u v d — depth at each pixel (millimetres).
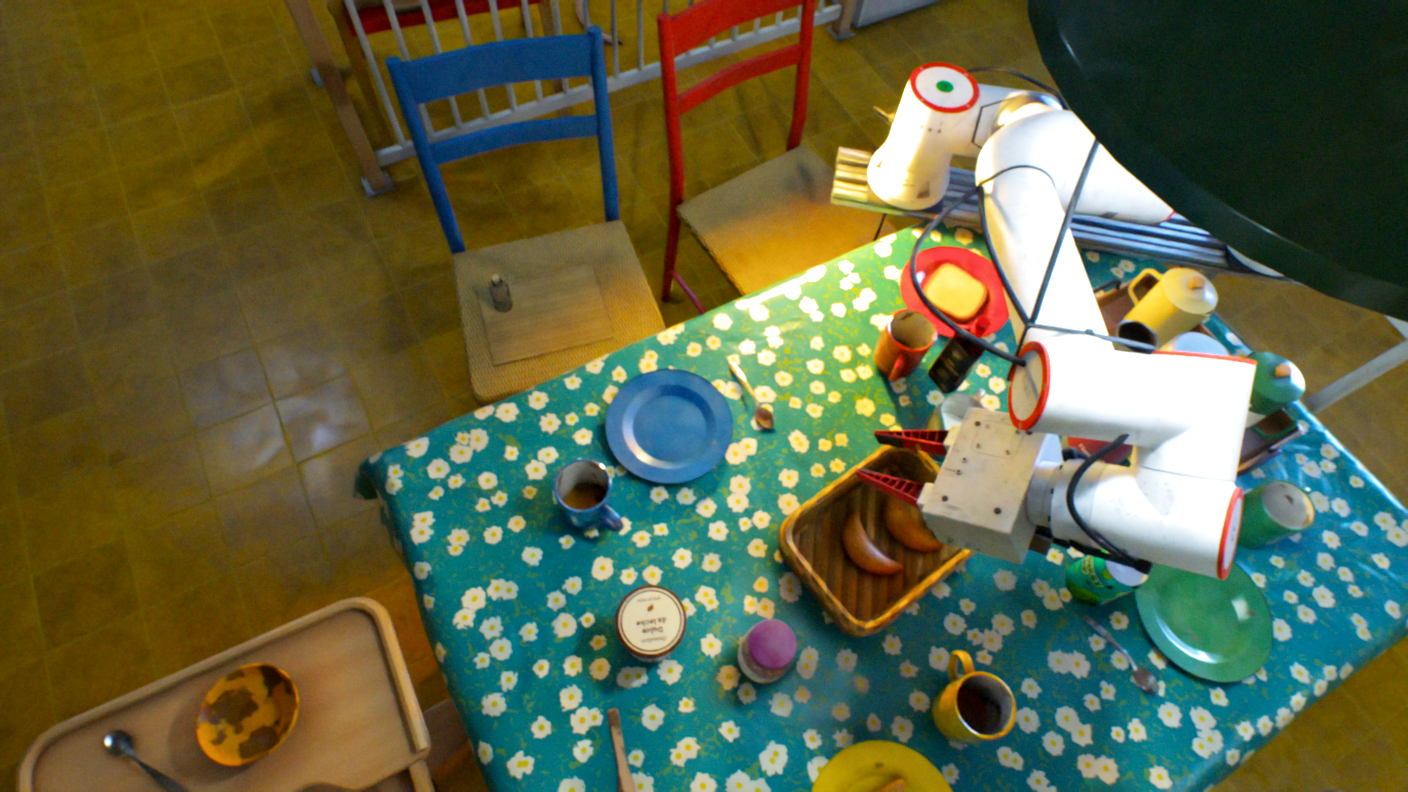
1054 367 640
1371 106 343
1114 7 405
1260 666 1090
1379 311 363
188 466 1935
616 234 1778
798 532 1150
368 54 2032
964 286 1370
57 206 2279
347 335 2137
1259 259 373
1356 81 344
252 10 2721
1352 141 347
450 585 1085
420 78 1409
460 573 1097
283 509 1900
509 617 1075
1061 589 1143
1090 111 407
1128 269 1434
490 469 1174
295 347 2110
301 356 2098
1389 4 339
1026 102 1220
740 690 1049
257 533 1868
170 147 2409
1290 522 1161
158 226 2268
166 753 981
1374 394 2258
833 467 1211
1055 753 1037
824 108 2670
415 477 1157
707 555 1133
